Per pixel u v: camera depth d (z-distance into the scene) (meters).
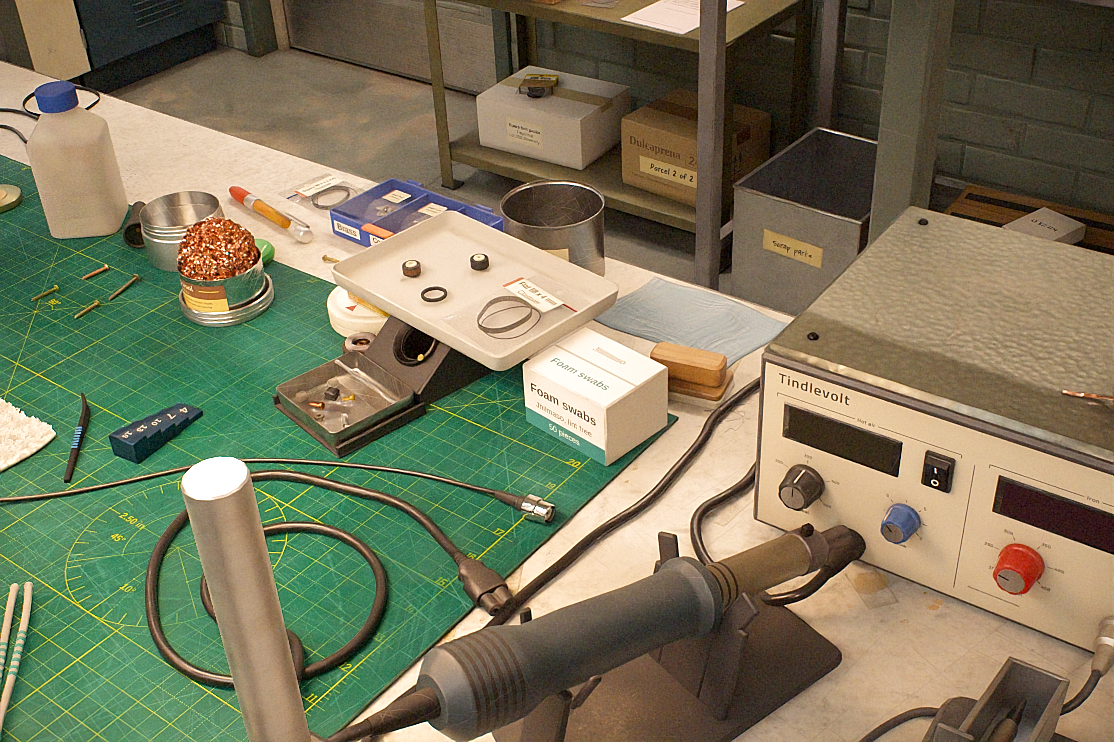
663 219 2.695
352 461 0.824
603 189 2.784
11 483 0.822
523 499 0.768
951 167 2.639
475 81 3.452
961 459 0.642
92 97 1.354
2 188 1.161
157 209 1.060
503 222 0.979
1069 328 0.687
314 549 0.758
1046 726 0.564
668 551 0.637
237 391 0.894
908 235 0.776
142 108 1.323
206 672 0.674
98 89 3.599
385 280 0.914
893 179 0.848
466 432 0.844
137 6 3.539
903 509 0.674
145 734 0.650
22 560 0.762
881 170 0.850
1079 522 0.618
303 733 0.420
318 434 0.840
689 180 2.669
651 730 0.629
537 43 3.150
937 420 0.639
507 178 3.074
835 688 0.658
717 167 2.334
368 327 0.931
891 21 0.797
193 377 0.911
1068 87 2.418
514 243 0.930
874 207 0.866
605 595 0.592
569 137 2.835
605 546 0.753
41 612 0.725
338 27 3.675
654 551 0.748
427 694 0.533
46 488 0.816
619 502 0.784
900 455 0.662
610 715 0.638
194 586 0.737
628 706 0.642
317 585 0.733
